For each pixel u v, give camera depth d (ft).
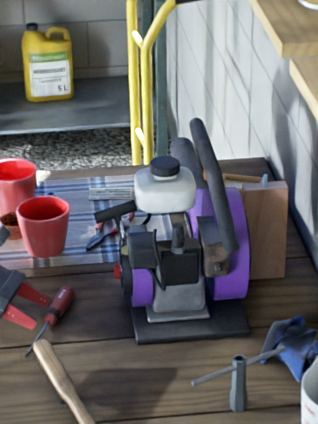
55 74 15.064
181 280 6.866
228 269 6.865
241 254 6.922
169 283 6.866
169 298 7.075
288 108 8.235
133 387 6.620
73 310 7.307
